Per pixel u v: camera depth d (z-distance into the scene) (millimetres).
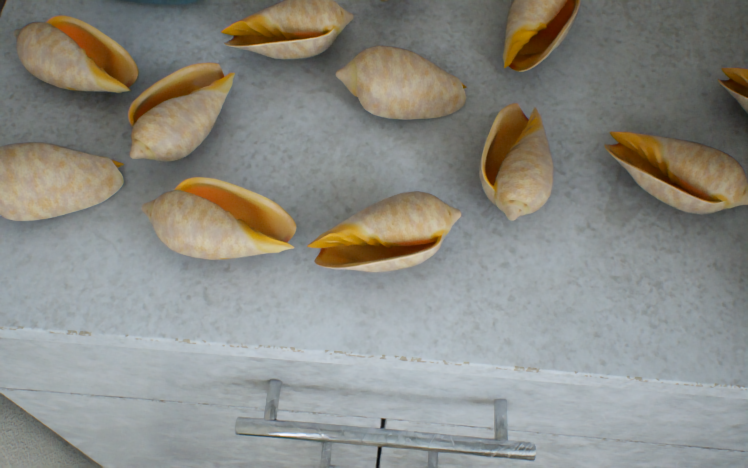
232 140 493
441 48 535
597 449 583
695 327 428
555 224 462
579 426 533
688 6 556
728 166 436
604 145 467
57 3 555
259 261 448
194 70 492
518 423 541
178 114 456
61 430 682
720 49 535
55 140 492
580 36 541
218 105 480
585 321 429
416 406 527
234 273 444
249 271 444
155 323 428
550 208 468
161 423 630
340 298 436
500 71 524
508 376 426
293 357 429
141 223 461
